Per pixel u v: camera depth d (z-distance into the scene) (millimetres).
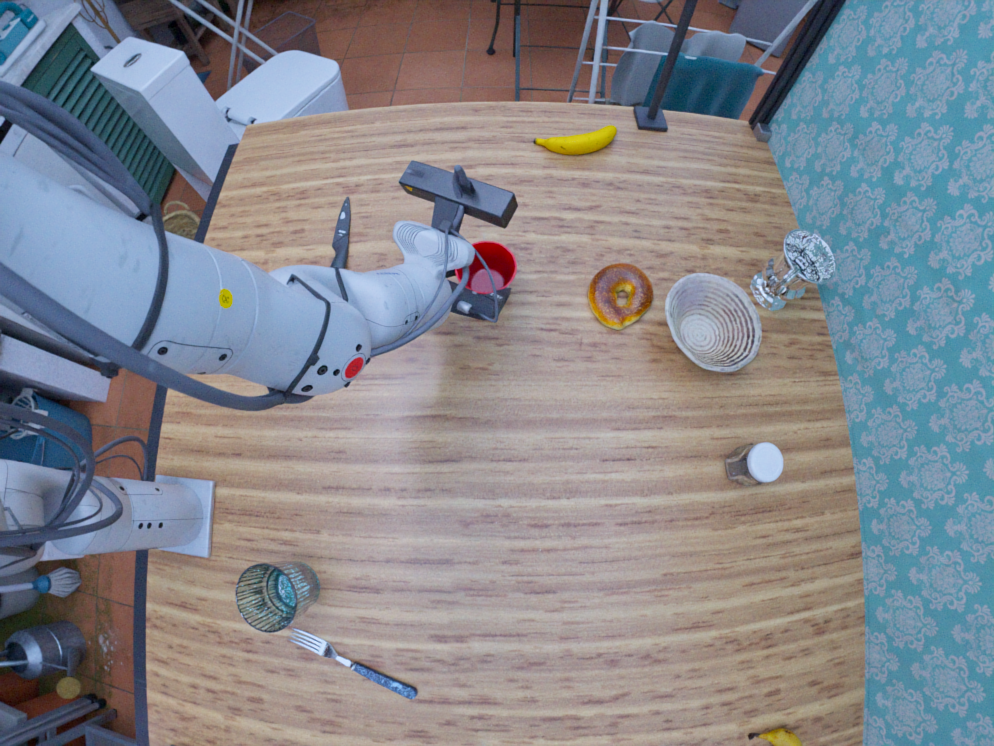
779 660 476
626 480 559
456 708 468
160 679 459
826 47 529
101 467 1281
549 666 486
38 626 983
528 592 516
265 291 216
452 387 598
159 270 147
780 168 722
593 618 505
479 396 594
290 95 1214
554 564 527
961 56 310
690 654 486
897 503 461
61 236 111
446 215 416
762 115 718
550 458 569
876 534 493
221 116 989
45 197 104
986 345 337
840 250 584
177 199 1649
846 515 535
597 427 581
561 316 630
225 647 482
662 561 526
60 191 110
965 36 297
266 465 563
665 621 501
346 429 580
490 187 400
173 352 165
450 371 605
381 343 366
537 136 739
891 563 456
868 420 531
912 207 429
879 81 442
